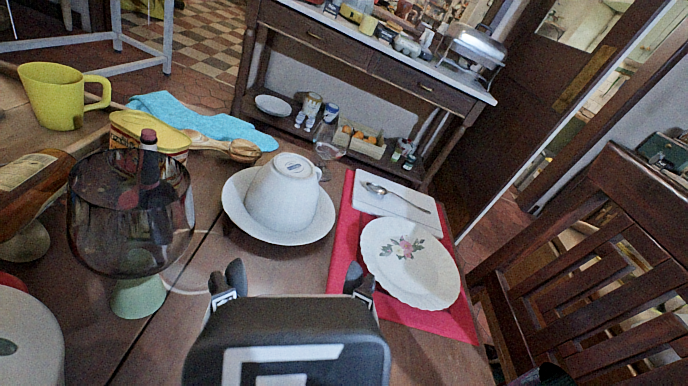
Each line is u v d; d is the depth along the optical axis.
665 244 0.424
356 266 0.273
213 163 0.539
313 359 0.077
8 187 0.262
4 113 0.412
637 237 0.456
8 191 0.259
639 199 0.476
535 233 0.612
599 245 0.500
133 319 0.313
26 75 0.402
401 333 0.431
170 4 1.858
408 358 0.406
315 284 0.435
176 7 3.220
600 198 0.545
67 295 0.305
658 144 2.303
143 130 0.291
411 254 0.560
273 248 0.452
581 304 0.610
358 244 0.532
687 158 2.093
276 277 0.417
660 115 2.310
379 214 0.610
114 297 0.303
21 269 0.306
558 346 0.487
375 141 2.201
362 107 2.379
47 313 0.221
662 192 0.453
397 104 2.352
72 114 0.430
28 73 0.404
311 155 0.692
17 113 0.428
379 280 0.460
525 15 1.951
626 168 0.511
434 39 2.005
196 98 2.061
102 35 1.918
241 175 0.515
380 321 0.432
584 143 2.480
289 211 0.451
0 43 1.466
